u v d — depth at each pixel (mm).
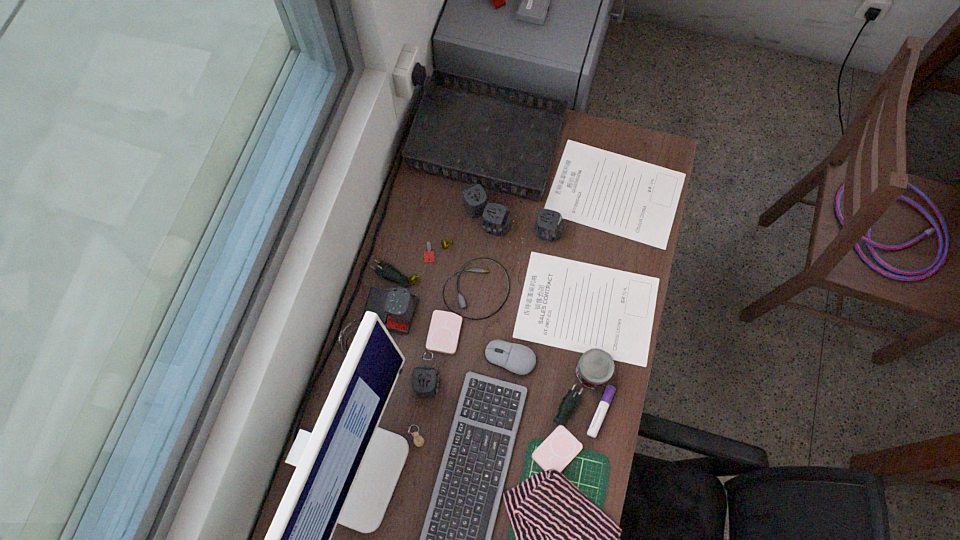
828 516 1352
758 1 2538
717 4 2604
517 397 1465
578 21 1761
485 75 1819
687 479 1733
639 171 1683
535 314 1551
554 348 1524
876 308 2345
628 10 2755
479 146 1705
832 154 2015
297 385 1448
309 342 1451
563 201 1653
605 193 1661
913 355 2287
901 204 1981
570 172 1682
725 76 2687
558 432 1442
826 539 1343
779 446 2180
